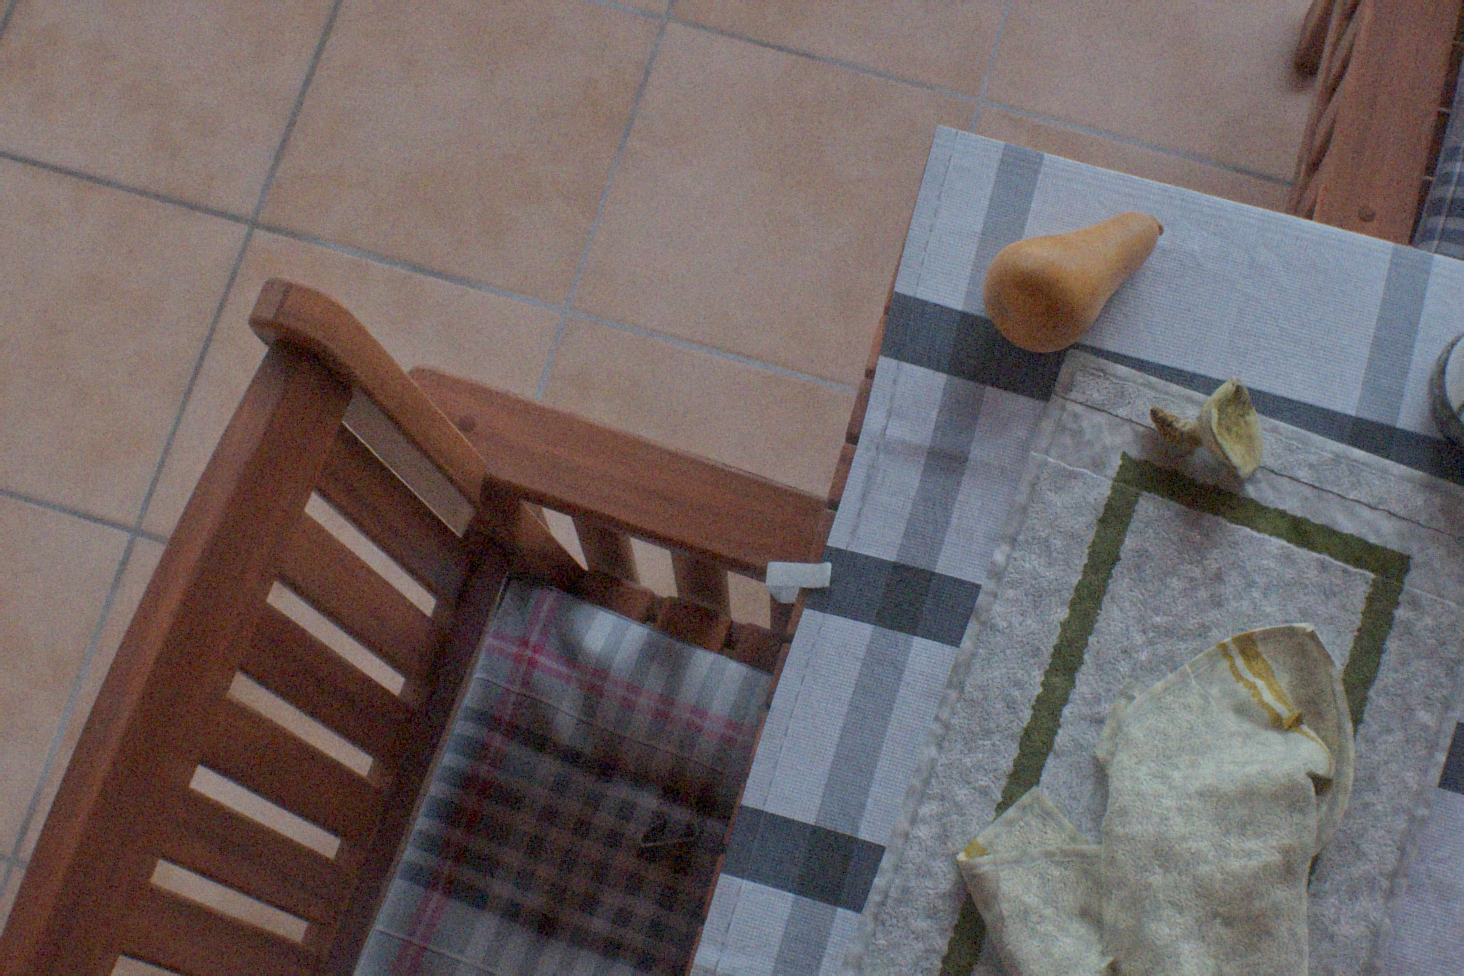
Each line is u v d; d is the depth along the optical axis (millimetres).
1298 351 1369
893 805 1295
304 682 1385
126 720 1197
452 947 1555
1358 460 1345
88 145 2277
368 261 2235
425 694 1548
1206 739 1283
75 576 2148
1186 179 2246
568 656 1622
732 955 1272
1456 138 1763
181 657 1231
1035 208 1399
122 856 1224
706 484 1503
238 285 2230
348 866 1517
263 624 1320
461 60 2296
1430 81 1578
